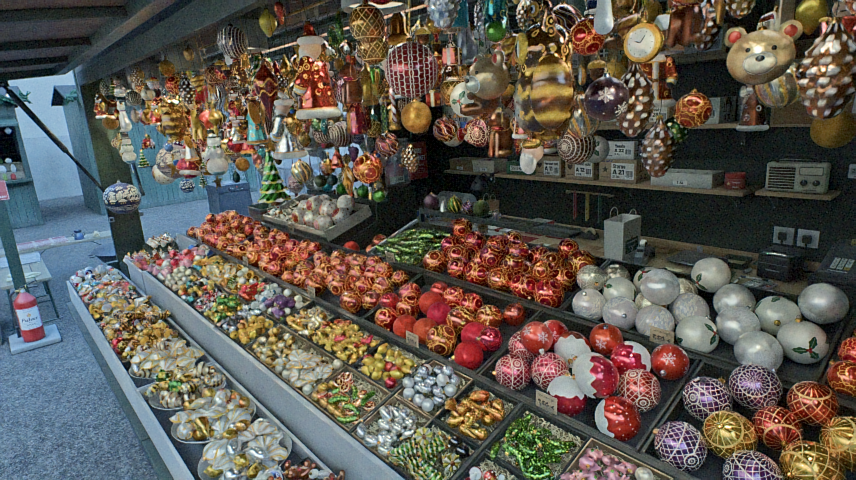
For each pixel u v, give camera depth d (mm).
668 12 795
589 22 693
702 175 2597
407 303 1457
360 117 1332
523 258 1416
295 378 1328
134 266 2547
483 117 1263
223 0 1079
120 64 1873
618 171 2920
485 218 1800
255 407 1403
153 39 1506
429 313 1388
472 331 1252
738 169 2642
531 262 1455
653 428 907
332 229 2131
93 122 2685
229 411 1336
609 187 3211
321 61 961
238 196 7306
